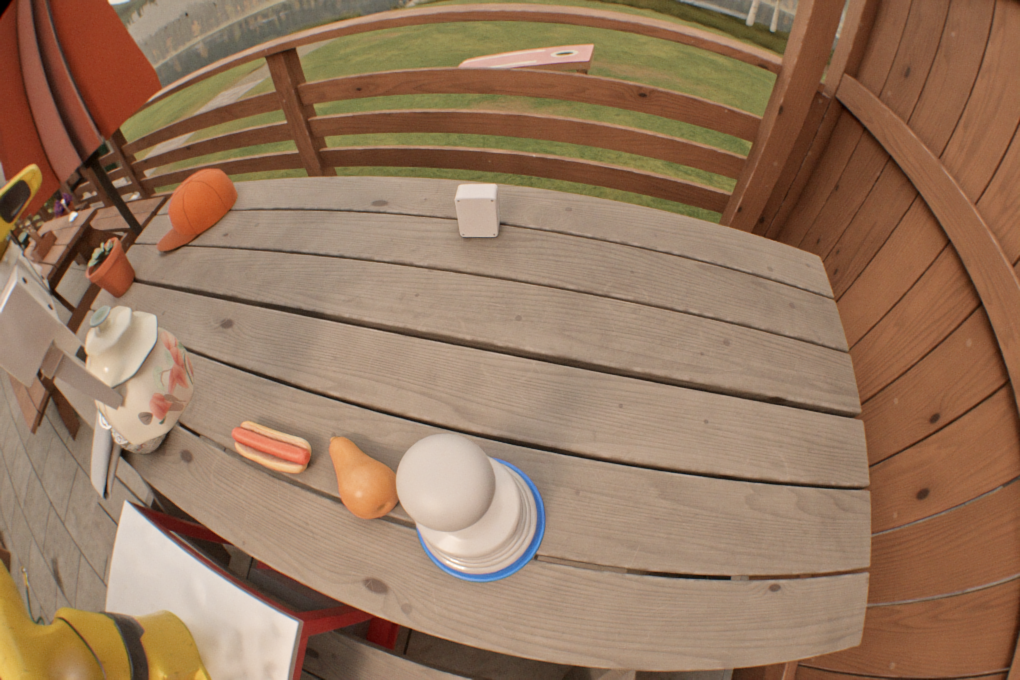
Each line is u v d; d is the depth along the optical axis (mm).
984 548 188
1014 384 194
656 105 937
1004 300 222
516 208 667
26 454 946
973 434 289
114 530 571
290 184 753
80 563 752
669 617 337
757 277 590
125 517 383
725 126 920
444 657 859
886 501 478
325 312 553
